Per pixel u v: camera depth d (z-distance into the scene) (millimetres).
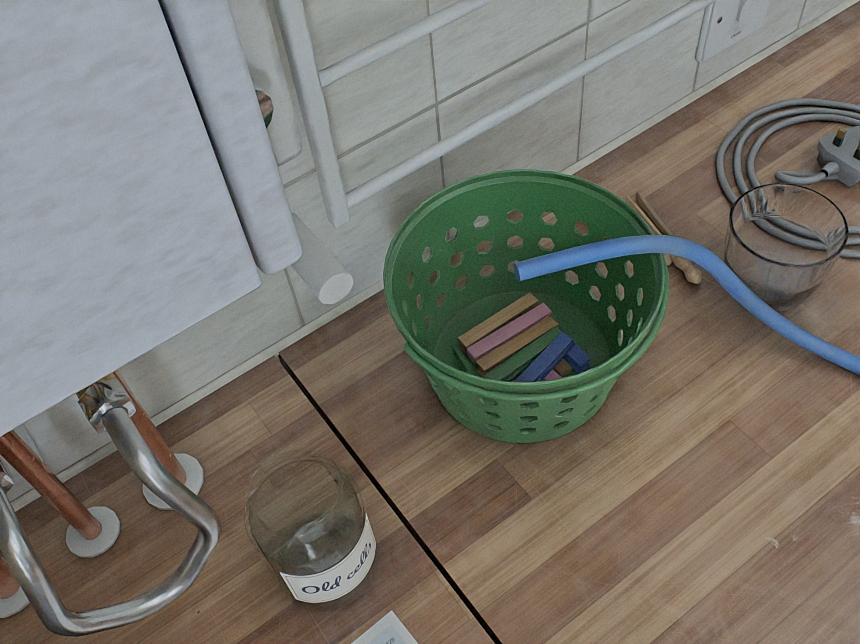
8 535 398
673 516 608
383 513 627
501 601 582
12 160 150
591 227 661
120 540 630
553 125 759
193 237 186
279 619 587
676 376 676
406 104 634
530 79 701
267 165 188
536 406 582
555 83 667
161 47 153
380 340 719
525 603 580
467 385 554
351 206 615
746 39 862
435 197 647
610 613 572
